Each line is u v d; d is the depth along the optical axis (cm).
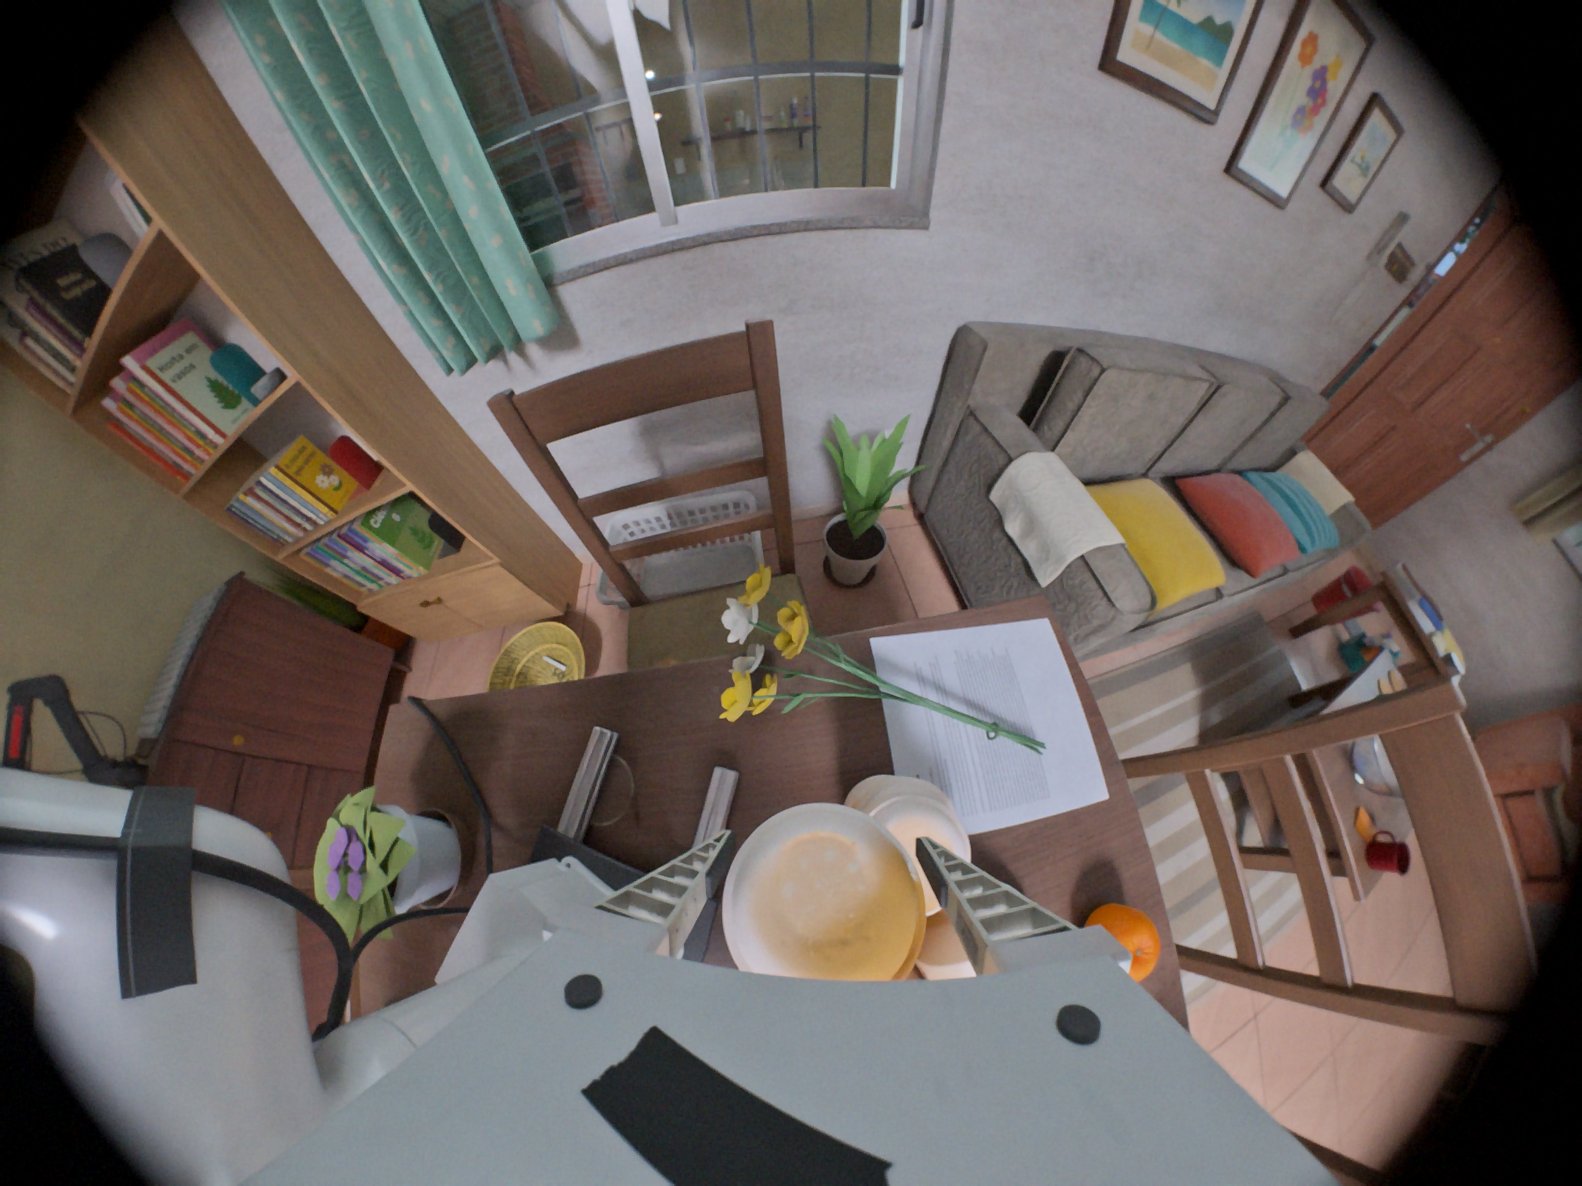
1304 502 58.8
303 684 73.1
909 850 15.5
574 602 130.3
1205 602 63.1
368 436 49.3
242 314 20.5
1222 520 64.4
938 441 97.3
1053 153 37.6
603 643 121.9
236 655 52.5
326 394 38.8
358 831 17.6
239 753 48.4
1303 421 56.3
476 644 127.7
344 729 84.9
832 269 63.2
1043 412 70.7
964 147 39.9
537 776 29.7
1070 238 53.1
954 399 83.8
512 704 33.8
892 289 67.9
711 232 53.2
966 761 27.1
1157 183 36.3
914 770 27.3
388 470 66.8
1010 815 24.4
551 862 22.8
